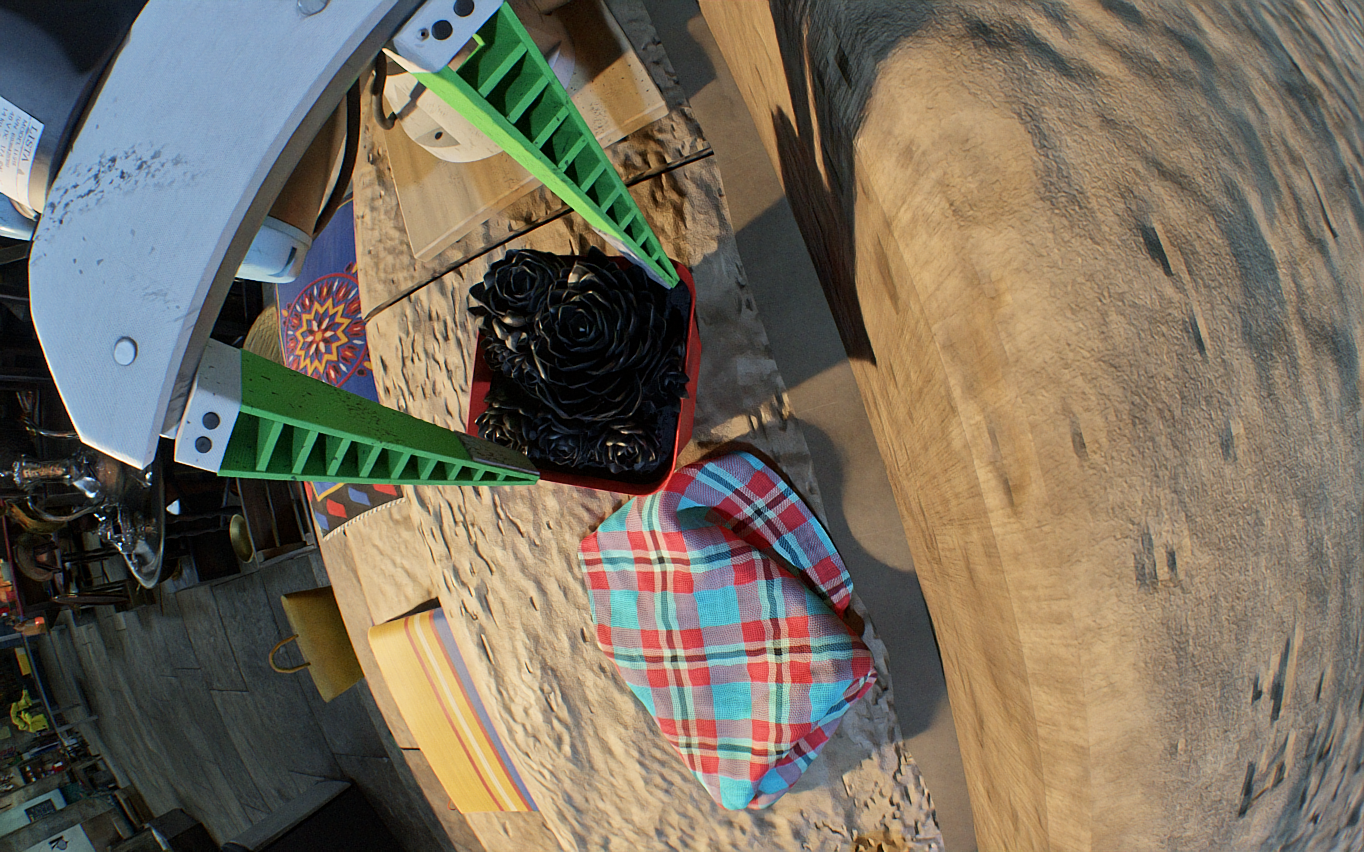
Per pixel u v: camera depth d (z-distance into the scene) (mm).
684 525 257
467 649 308
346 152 169
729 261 279
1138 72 75
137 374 58
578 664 291
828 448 268
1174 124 73
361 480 122
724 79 276
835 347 265
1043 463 88
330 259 449
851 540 265
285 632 1258
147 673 1556
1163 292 76
